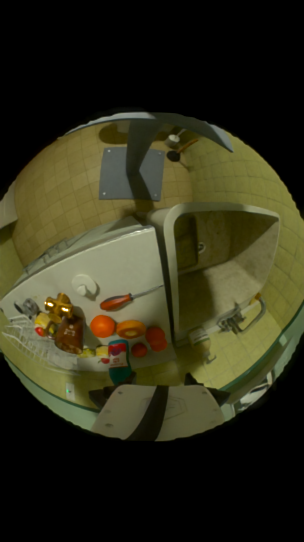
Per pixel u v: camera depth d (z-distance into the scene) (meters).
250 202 0.347
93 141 0.374
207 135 0.055
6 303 0.172
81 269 0.190
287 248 0.209
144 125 0.097
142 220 0.945
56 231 0.802
